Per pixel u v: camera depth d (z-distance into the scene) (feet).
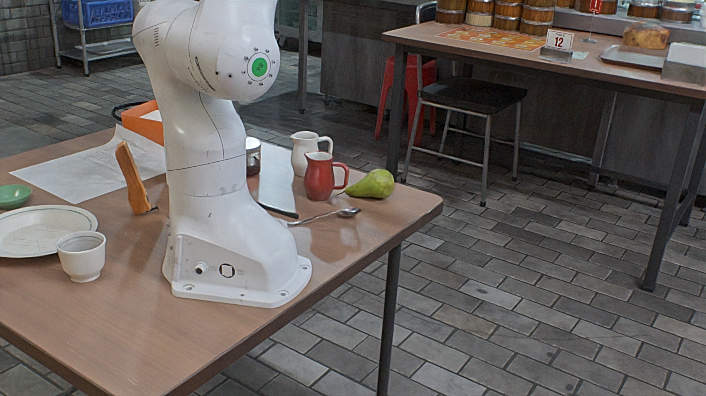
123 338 2.801
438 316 7.419
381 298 7.699
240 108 14.070
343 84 13.972
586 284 8.216
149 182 4.272
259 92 2.730
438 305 7.631
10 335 2.829
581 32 9.788
